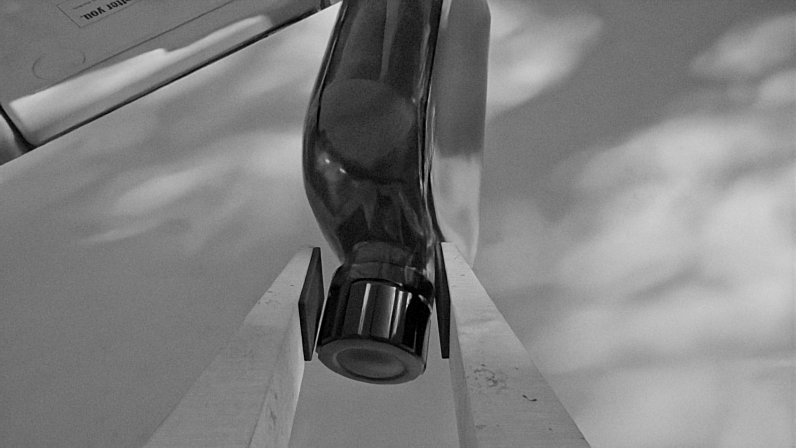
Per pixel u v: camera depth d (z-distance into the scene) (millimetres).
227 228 519
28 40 798
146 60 766
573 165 554
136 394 429
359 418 414
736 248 494
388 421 413
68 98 724
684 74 629
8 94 731
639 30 678
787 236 500
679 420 409
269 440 114
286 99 620
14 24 821
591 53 655
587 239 503
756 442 398
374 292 160
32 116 706
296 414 417
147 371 439
